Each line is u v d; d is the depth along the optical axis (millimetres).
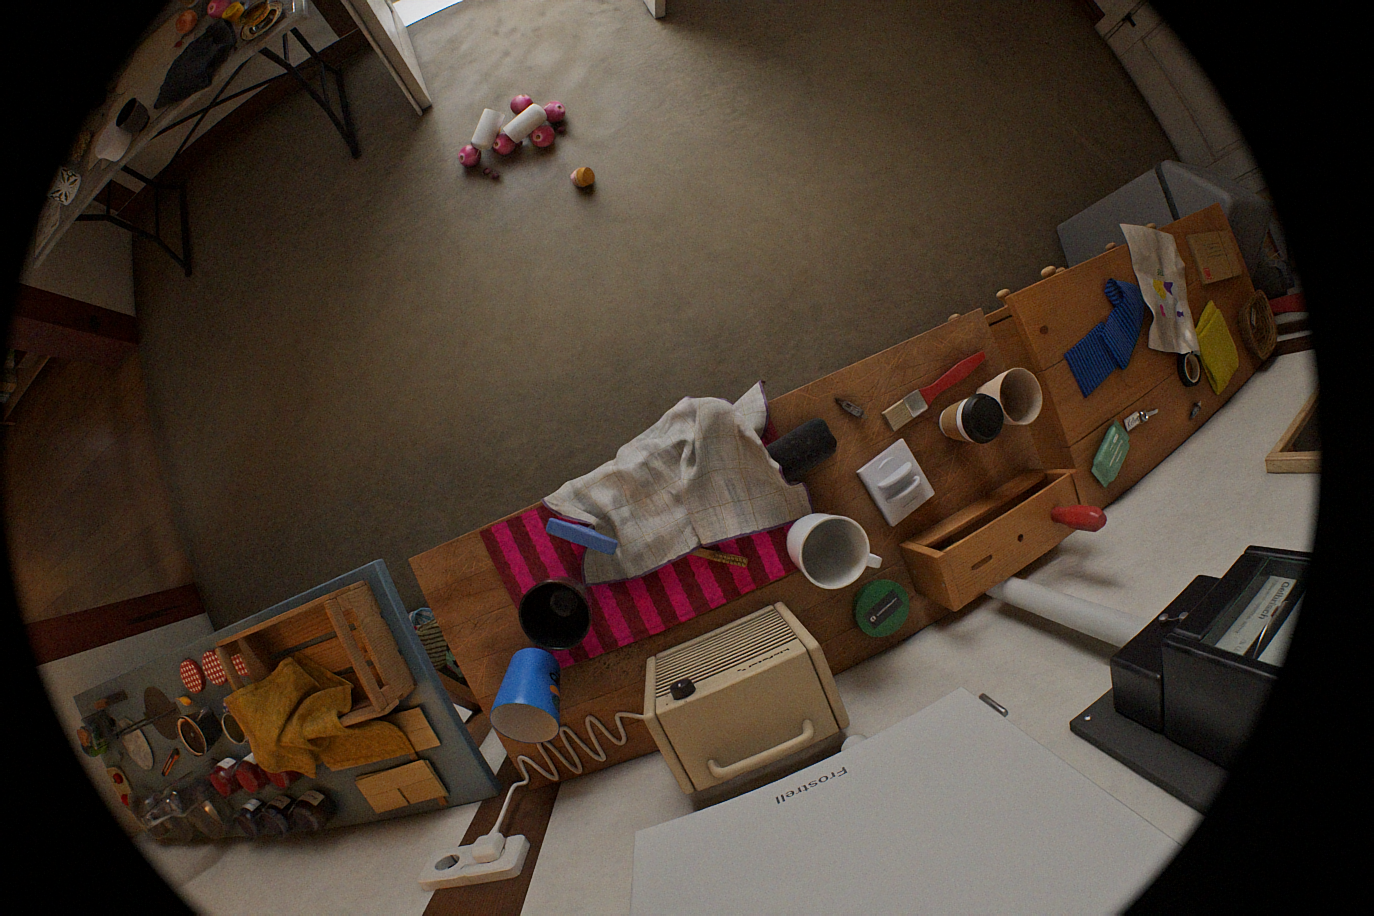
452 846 656
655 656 790
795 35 1690
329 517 1642
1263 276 1070
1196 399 801
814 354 1656
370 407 1652
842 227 1668
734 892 297
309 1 1295
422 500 1644
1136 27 1450
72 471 1645
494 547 790
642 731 787
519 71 1685
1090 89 1694
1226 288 809
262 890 556
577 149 1675
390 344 1657
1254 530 429
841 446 798
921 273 1664
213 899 512
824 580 679
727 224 1667
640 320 1659
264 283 1665
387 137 1679
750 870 316
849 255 1665
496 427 1650
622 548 764
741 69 1685
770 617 737
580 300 1660
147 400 1654
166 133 1402
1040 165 1679
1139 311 792
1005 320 868
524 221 1668
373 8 1130
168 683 794
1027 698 491
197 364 1657
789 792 395
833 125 1679
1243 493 512
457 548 794
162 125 926
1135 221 1238
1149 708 312
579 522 791
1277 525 395
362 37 1623
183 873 598
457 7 1697
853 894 252
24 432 1650
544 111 1569
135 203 1591
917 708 597
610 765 785
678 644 791
